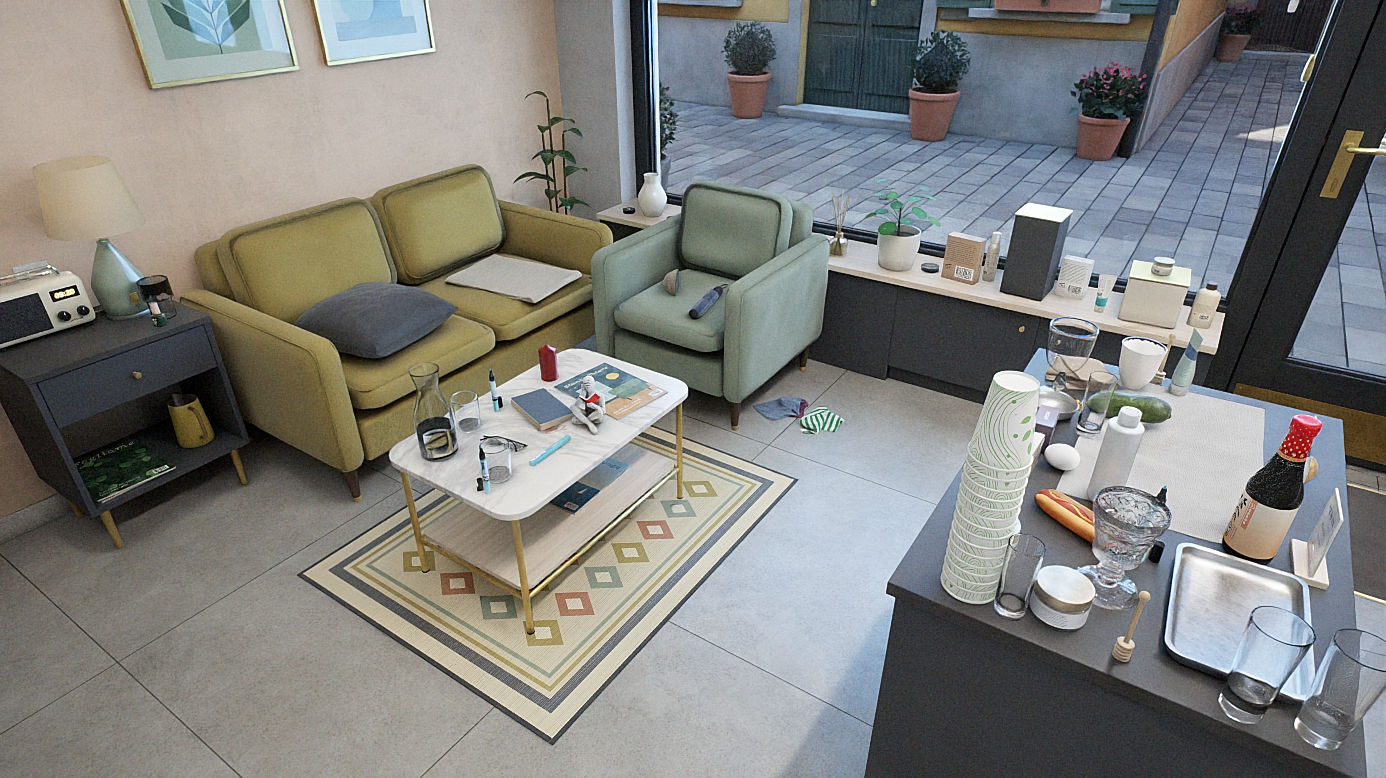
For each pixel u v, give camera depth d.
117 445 2.552
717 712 1.888
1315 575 1.132
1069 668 1.026
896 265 3.089
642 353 3.002
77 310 2.274
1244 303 2.705
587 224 3.204
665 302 2.925
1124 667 1.006
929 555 1.187
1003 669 1.102
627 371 2.480
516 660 2.020
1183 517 1.259
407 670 2.001
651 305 2.907
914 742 1.264
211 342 2.421
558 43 3.731
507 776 1.748
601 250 2.931
